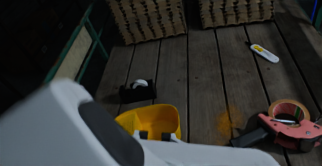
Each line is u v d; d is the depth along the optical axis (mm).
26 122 71
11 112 74
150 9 966
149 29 1035
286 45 875
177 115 673
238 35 973
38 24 2523
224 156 181
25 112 72
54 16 2784
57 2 3672
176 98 814
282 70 781
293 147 584
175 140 226
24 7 3315
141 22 1013
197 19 1139
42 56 2507
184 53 978
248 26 998
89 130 70
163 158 139
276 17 993
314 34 862
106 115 88
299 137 547
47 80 684
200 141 674
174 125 734
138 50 1080
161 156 141
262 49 856
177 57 971
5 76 2442
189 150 185
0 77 1830
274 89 735
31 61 2191
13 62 2307
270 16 950
